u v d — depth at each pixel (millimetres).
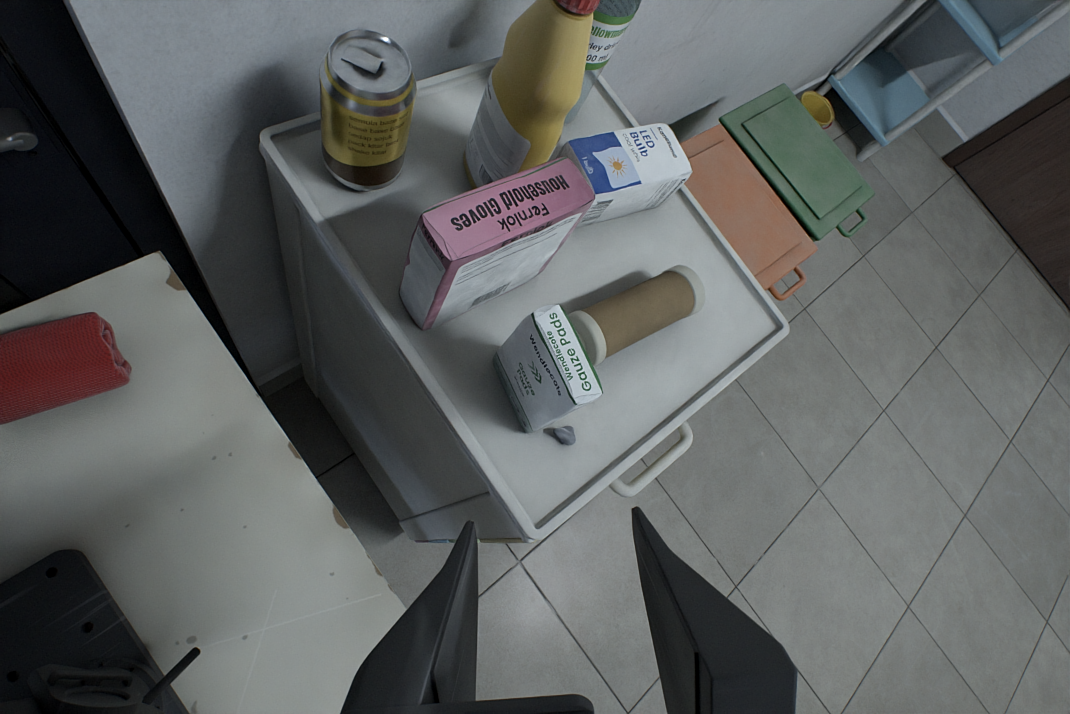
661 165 501
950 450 1721
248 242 626
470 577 186
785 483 1478
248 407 398
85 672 248
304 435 1133
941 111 2166
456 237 336
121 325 388
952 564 1576
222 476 379
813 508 1481
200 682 339
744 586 1342
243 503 377
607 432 465
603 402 473
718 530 1368
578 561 1231
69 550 331
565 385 351
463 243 336
